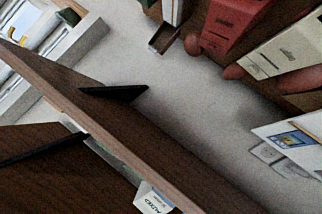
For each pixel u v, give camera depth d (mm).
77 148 303
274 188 287
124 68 327
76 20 361
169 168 119
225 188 201
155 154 127
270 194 289
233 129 294
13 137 223
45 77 112
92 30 295
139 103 326
